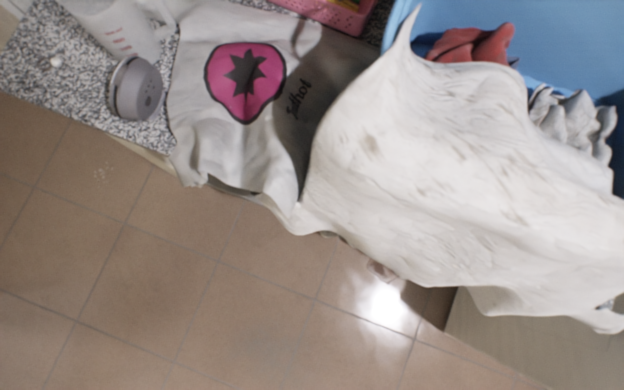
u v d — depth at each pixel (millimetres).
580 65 594
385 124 396
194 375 1375
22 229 1462
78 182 1500
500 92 471
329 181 474
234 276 1443
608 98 637
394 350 1403
